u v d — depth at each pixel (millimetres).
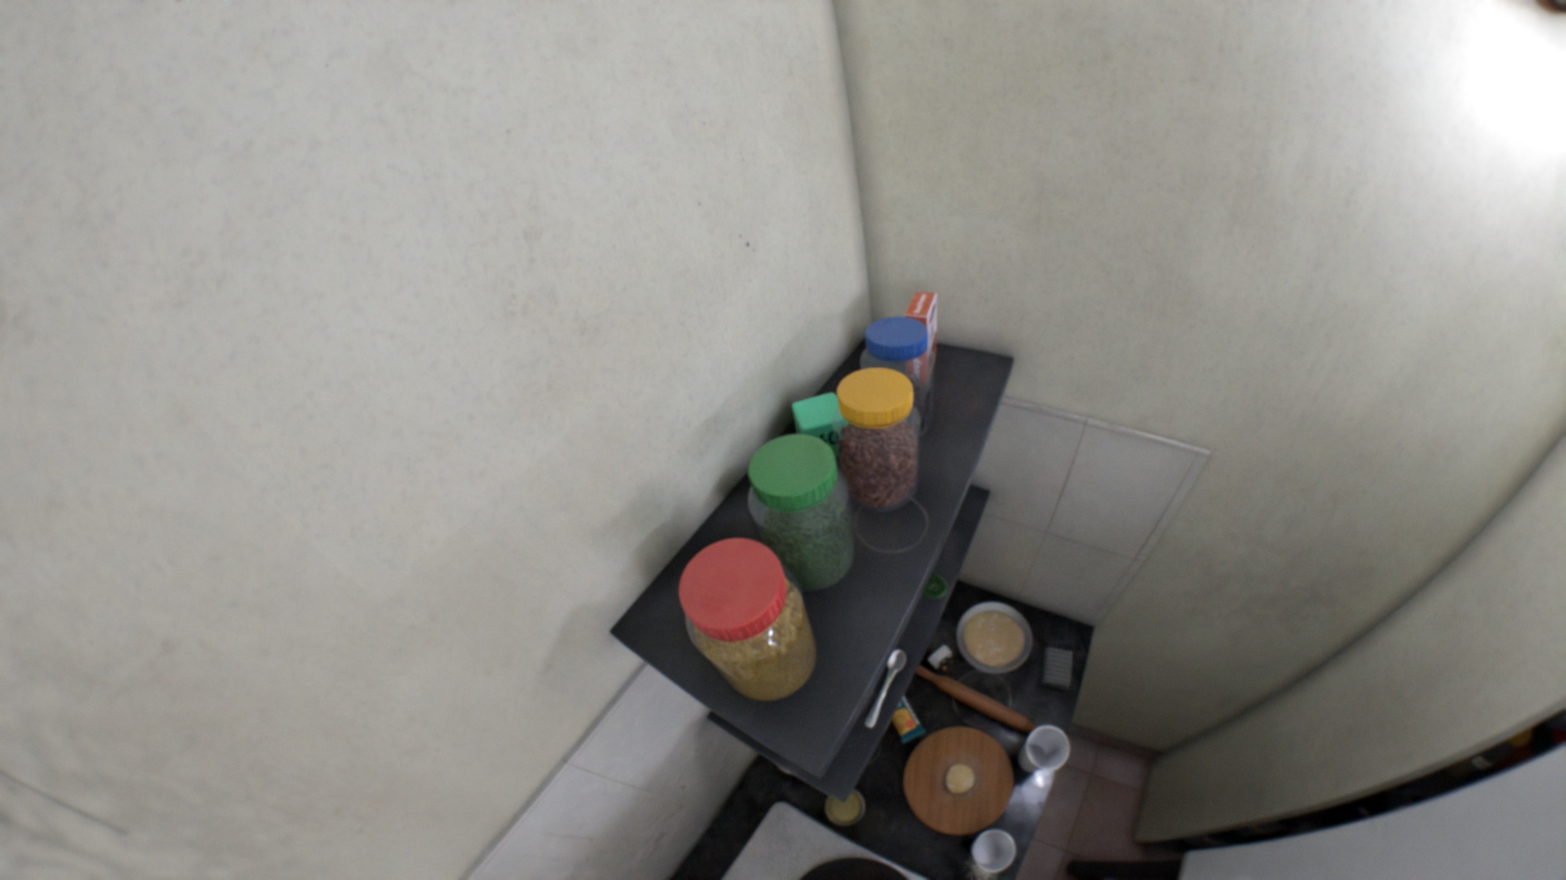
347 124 153
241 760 139
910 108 513
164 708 101
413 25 156
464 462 277
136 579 97
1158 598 774
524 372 302
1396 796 300
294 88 120
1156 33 289
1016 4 353
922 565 432
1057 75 386
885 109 531
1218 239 385
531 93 235
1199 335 468
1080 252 512
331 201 162
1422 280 216
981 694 869
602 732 446
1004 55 403
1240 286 397
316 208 156
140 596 98
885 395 421
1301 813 422
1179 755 1006
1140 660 919
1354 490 393
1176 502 625
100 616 75
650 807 567
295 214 148
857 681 358
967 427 567
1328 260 299
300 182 144
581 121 274
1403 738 261
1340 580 463
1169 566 713
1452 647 230
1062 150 443
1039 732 727
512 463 310
